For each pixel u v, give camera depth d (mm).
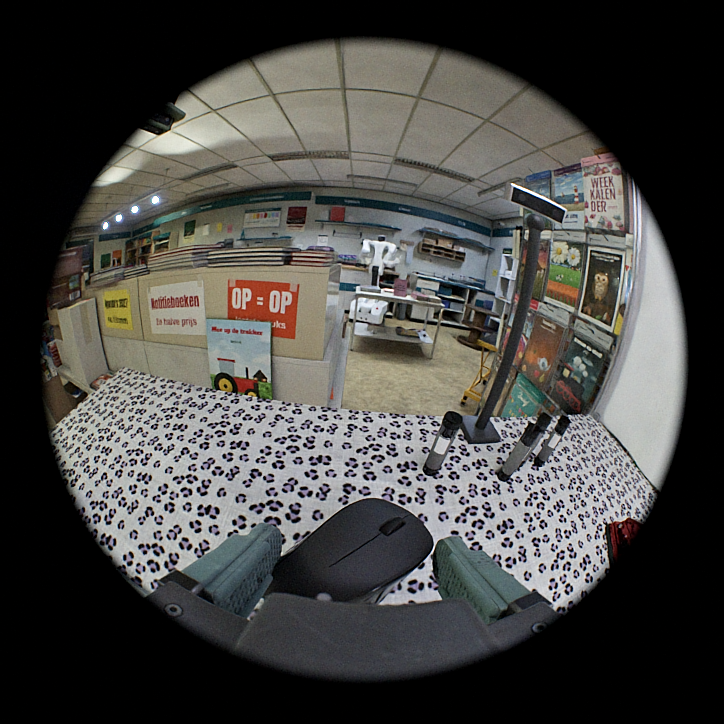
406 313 4916
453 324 4545
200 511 155
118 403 234
